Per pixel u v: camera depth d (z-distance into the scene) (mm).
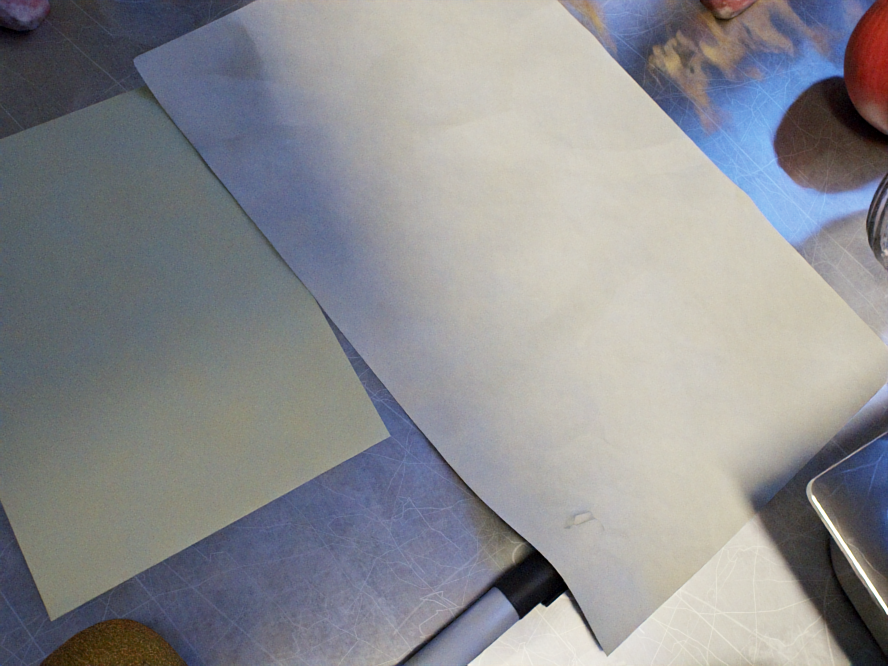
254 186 381
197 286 362
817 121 441
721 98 437
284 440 344
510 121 413
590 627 336
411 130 403
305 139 394
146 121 385
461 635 314
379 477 345
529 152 409
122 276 359
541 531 331
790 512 365
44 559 316
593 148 414
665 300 391
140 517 326
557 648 332
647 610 337
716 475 365
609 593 329
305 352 358
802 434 377
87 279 356
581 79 428
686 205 410
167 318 355
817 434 378
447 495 347
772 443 374
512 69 423
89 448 332
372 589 330
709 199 412
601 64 433
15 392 336
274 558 329
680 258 397
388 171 393
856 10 472
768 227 413
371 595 329
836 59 457
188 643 314
